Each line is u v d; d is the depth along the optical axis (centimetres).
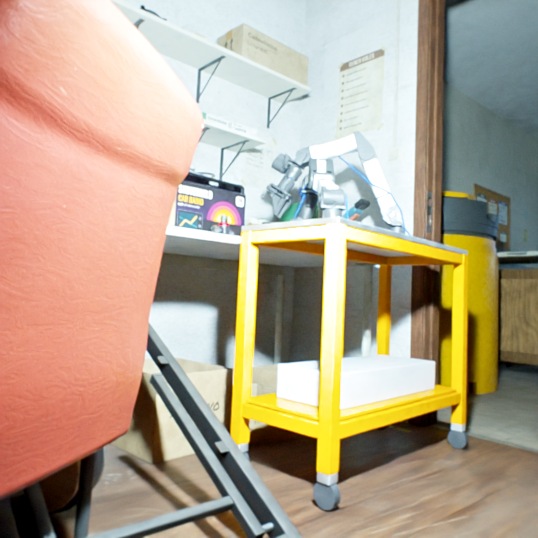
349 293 253.5
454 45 402.3
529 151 598.8
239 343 149.7
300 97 293.5
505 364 480.9
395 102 241.7
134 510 119.8
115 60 60.2
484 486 147.0
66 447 66.9
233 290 255.4
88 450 72.6
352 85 264.8
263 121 273.1
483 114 518.3
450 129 470.2
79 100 57.2
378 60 253.2
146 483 137.1
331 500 123.2
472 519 123.6
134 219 75.6
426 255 166.0
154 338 138.8
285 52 253.9
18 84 50.1
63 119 56.3
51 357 61.0
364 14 263.3
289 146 286.0
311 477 147.8
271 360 271.5
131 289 78.5
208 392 169.3
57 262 59.8
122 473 143.9
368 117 254.6
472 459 172.8
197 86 244.1
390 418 146.2
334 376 126.0
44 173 55.7
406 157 235.4
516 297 383.9
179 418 114.6
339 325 128.1
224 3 257.5
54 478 107.7
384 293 210.3
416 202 227.5
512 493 142.4
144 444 156.2
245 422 147.8
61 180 58.3
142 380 160.4
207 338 243.7
